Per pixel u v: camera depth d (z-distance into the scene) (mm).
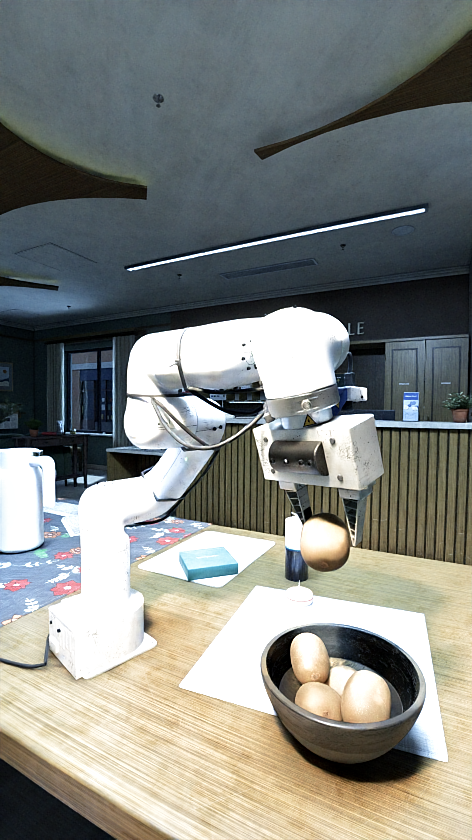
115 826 386
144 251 4231
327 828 362
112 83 2004
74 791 413
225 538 1219
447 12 1598
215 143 2483
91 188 2841
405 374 4481
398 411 4528
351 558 1066
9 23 1658
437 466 2663
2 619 729
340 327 423
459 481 2592
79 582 897
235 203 3226
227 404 6053
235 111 2205
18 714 499
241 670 597
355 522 410
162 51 1817
